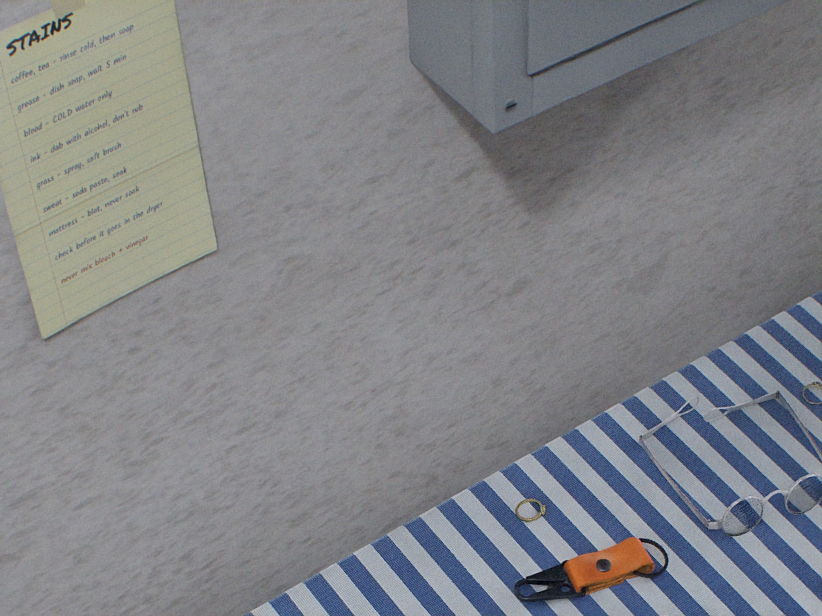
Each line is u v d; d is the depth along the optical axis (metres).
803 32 1.344
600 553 1.304
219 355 1.183
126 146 1.028
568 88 1.085
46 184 1.009
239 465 1.262
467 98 1.079
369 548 1.325
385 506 1.394
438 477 1.413
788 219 1.487
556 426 1.467
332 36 1.072
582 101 1.244
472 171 1.221
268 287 1.172
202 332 1.161
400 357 1.296
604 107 1.262
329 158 1.134
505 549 1.322
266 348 1.206
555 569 1.295
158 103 1.022
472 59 1.053
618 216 1.348
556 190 1.287
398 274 1.241
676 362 1.516
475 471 1.437
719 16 1.127
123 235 1.068
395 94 1.134
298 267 1.178
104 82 0.990
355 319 1.242
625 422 1.400
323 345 1.239
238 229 1.124
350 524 1.381
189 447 1.220
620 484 1.360
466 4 1.028
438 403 1.356
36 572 1.202
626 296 1.416
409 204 1.204
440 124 1.175
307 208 1.149
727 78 1.324
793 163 1.442
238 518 1.296
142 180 1.051
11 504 1.149
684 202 1.387
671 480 1.340
